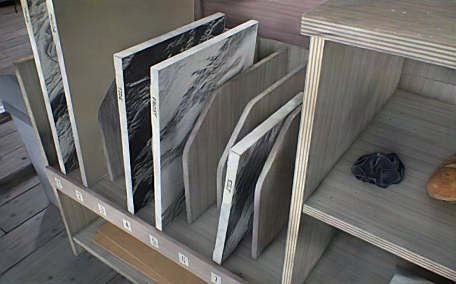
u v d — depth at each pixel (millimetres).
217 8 1217
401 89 896
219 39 765
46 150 1049
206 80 783
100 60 880
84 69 854
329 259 817
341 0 481
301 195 582
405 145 718
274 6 1103
